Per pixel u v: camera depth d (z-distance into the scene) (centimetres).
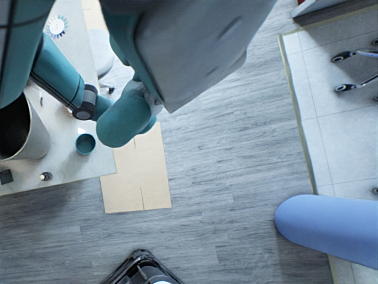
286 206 103.2
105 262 128.9
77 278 133.5
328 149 101.3
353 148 99.1
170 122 117.7
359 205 79.6
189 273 117.7
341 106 99.7
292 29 103.3
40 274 139.5
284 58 104.2
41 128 35.4
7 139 46.0
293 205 100.4
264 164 107.7
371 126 97.3
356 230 75.6
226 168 111.8
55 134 55.0
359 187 99.0
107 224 127.9
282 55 104.3
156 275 92.2
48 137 47.9
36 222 139.1
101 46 82.5
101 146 52.2
